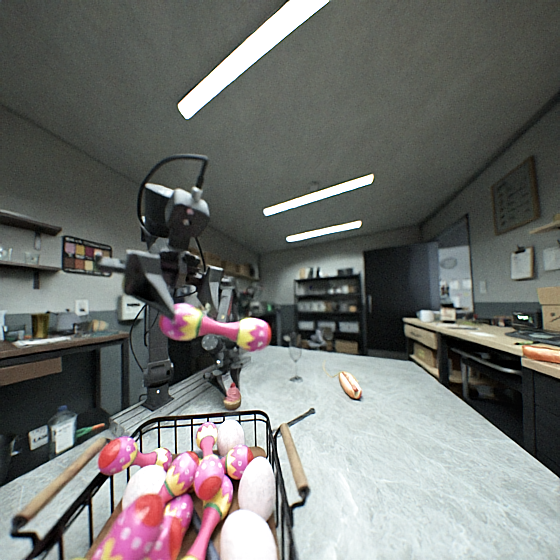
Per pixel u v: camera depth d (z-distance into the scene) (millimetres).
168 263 207
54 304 1105
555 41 719
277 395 600
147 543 135
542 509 244
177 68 821
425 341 1271
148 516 144
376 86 907
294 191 1793
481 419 445
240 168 1469
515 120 1072
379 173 1551
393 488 287
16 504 267
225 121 1080
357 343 3022
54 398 1086
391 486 291
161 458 286
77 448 381
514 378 751
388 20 680
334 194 1854
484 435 391
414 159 1395
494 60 793
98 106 967
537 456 512
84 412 1188
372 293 2763
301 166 1460
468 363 950
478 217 1538
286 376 755
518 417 818
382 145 1266
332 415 486
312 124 1109
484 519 238
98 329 1055
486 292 1483
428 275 2422
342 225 2596
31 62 767
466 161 1413
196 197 196
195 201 198
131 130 1115
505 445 360
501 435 388
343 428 434
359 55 786
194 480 228
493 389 1372
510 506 251
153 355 467
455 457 339
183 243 231
